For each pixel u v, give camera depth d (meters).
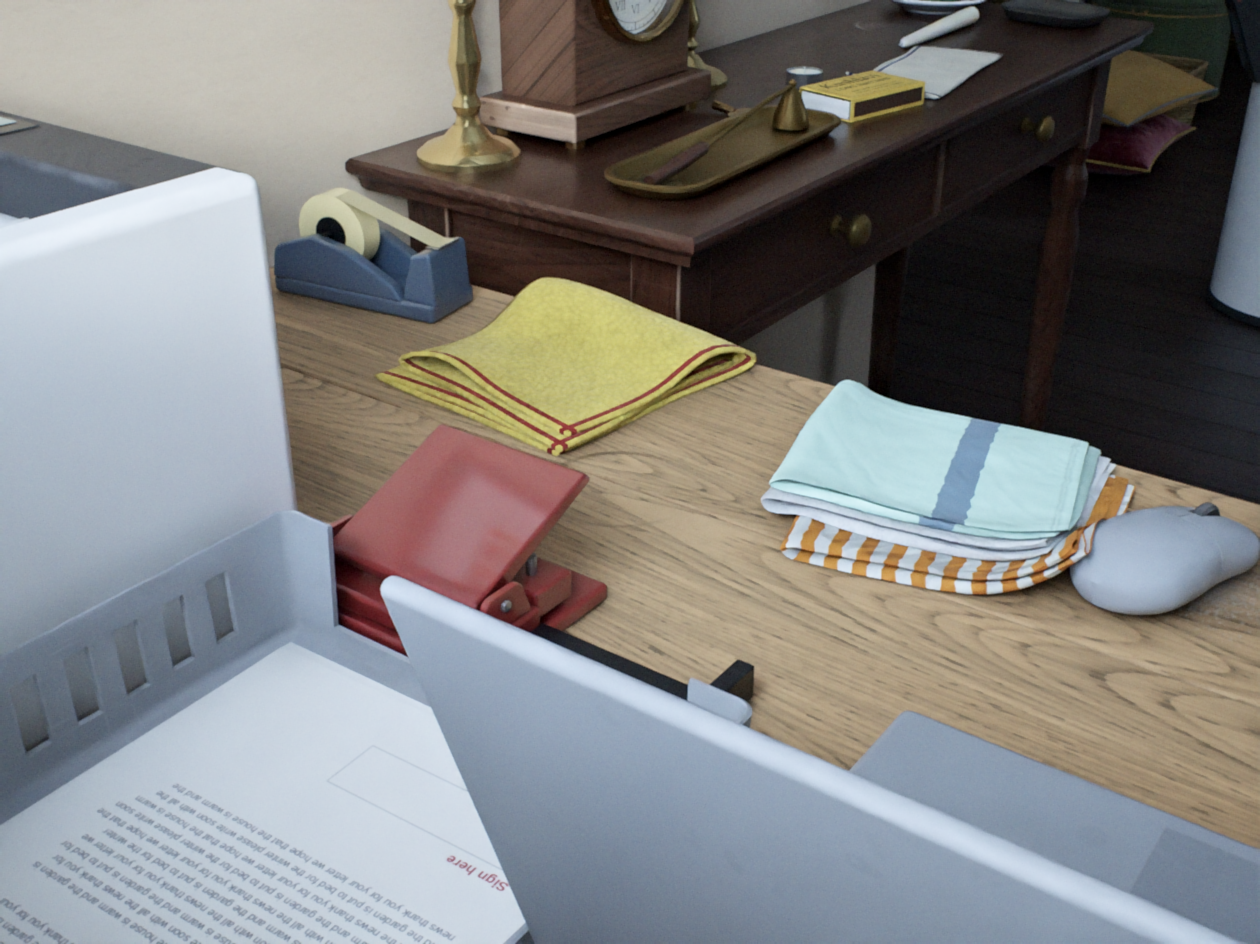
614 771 0.287
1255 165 2.944
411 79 1.268
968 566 0.725
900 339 2.949
